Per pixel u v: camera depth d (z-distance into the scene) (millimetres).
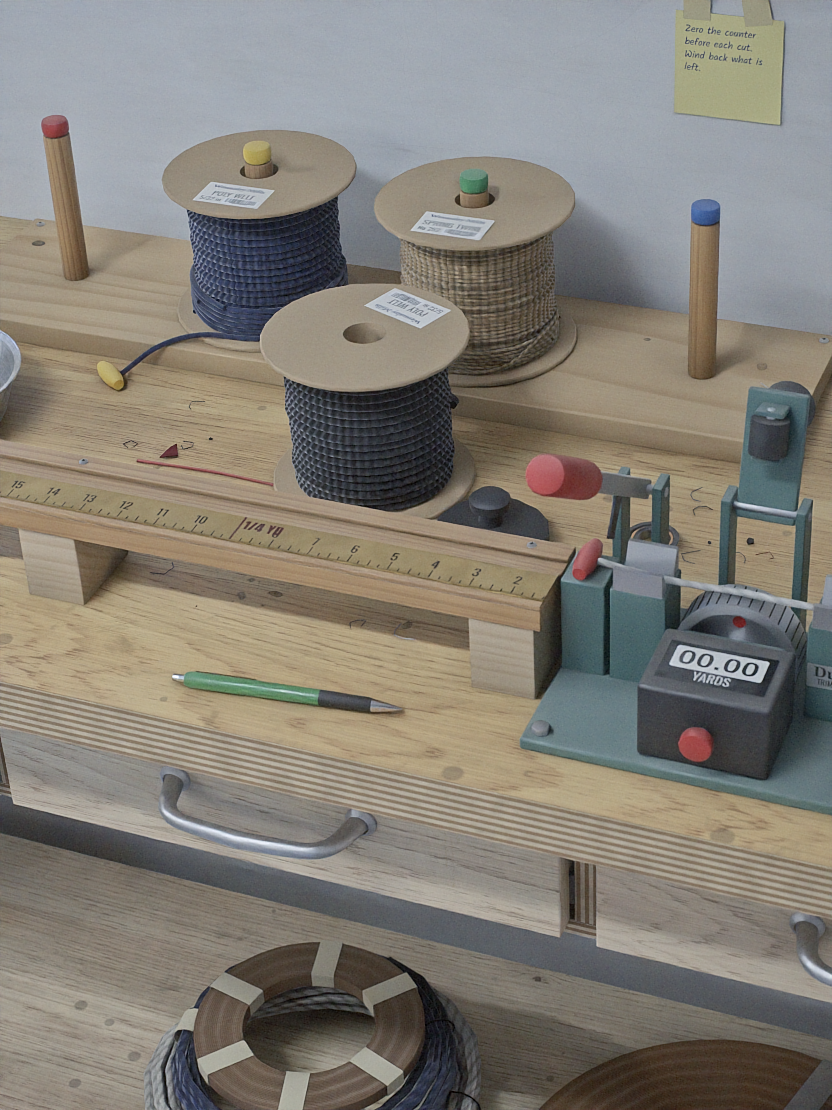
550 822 1299
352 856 1462
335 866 1473
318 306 1540
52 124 1711
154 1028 2053
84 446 1622
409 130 1733
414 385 1484
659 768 1300
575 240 1731
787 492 1330
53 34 1805
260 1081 1866
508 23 1653
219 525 1406
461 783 1310
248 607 1457
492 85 1685
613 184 1693
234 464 1594
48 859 2241
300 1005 2037
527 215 1596
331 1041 2030
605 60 1640
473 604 1342
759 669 1287
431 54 1690
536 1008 2050
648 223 1700
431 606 1355
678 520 1513
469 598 1341
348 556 1372
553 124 1684
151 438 1626
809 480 1543
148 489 1450
